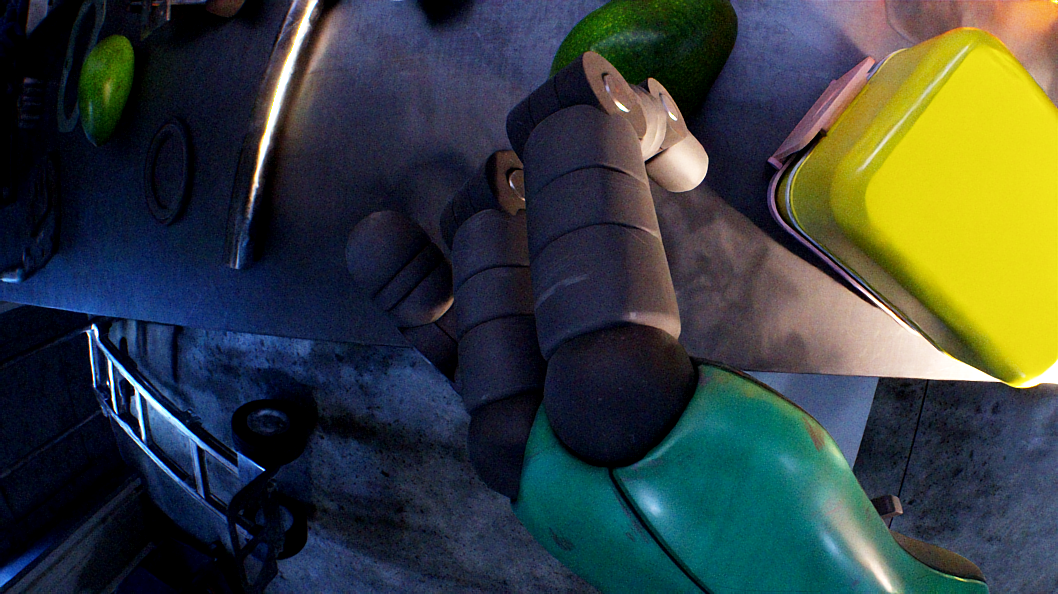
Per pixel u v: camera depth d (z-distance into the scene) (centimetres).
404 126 22.3
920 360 30.3
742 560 7.0
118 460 97.6
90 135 11.3
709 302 27.5
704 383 7.0
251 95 19.3
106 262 18.4
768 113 24.9
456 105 22.4
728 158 25.3
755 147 25.3
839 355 29.5
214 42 17.0
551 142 7.7
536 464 7.1
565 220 7.1
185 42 15.9
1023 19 24.5
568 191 7.3
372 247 8.8
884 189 14.7
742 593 7.2
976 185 15.0
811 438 7.5
